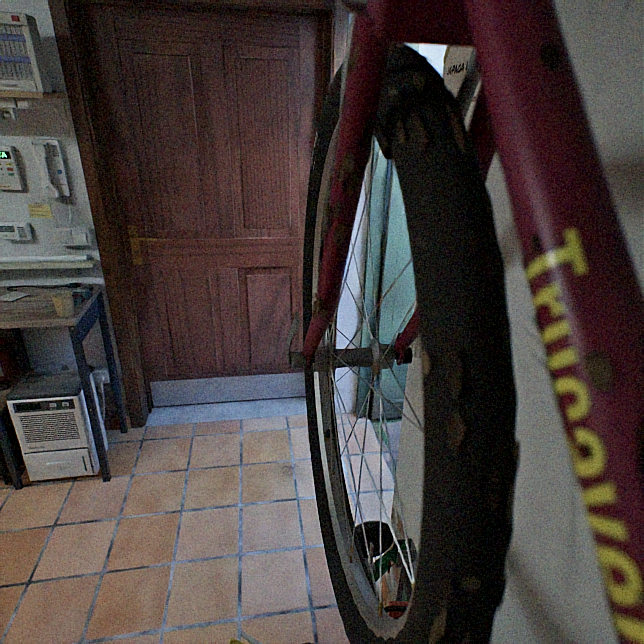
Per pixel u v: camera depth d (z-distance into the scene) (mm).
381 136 359
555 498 737
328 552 672
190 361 2723
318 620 1716
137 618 1714
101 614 1726
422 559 289
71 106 1956
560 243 173
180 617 1718
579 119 186
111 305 2334
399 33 276
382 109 341
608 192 179
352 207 362
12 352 2293
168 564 1905
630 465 147
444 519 267
